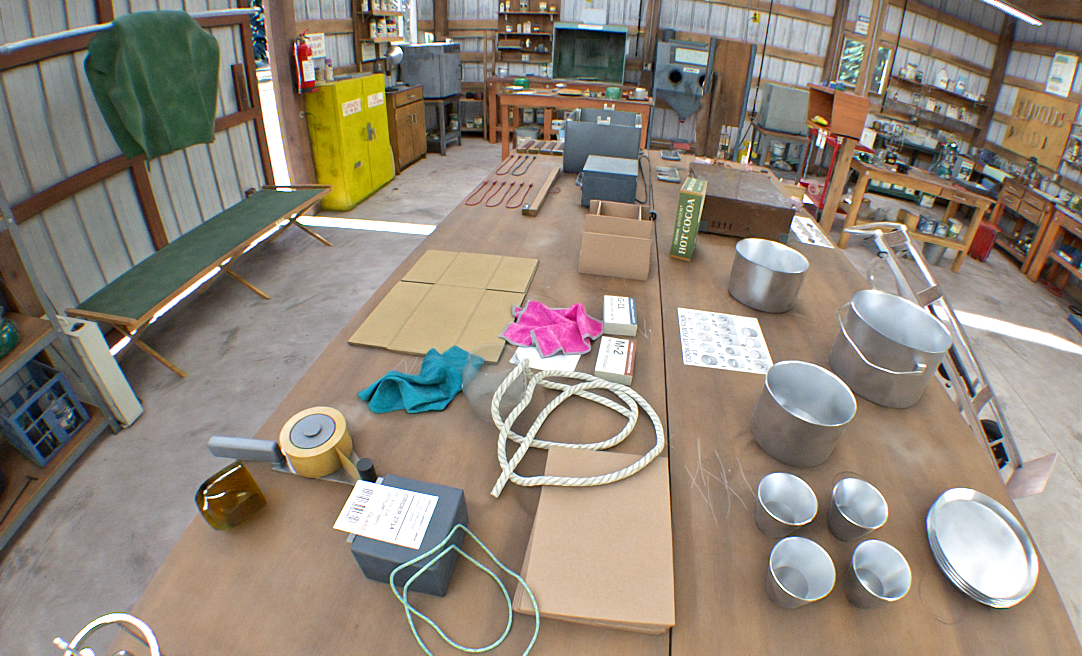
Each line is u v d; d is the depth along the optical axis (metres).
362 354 0.904
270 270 2.983
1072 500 1.575
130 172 2.111
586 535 0.584
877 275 3.465
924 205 5.728
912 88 5.221
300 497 0.623
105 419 1.610
